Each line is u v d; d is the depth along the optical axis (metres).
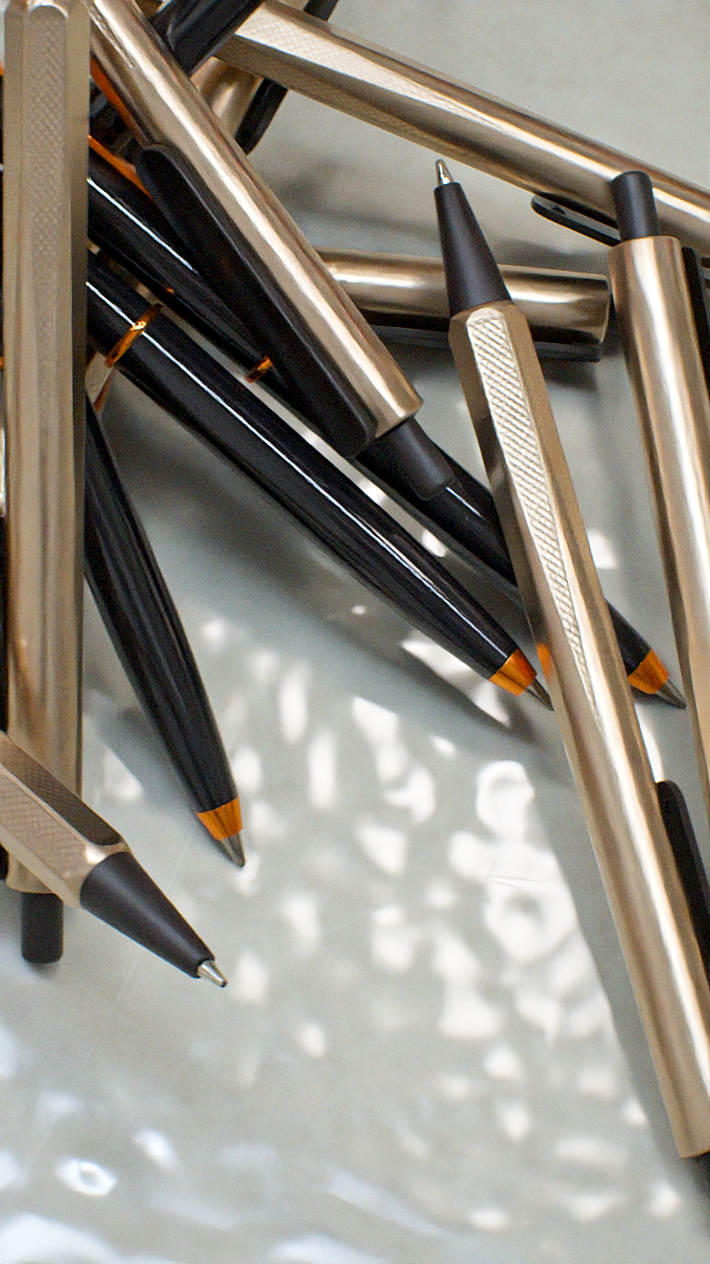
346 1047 0.466
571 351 0.494
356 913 0.473
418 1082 0.465
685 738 0.483
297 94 0.517
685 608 0.471
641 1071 0.466
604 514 0.495
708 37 0.523
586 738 0.462
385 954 0.471
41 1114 0.461
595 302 0.494
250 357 0.469
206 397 0.464
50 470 0.450
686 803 0.480
